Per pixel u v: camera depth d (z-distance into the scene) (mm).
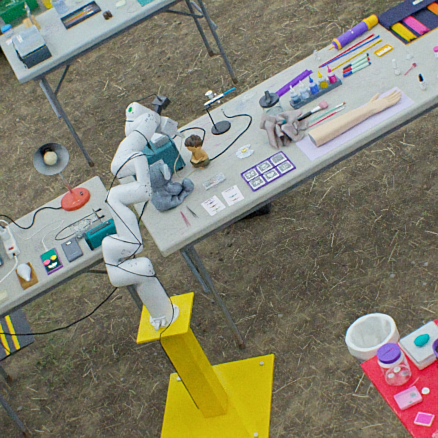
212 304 5592
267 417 4918
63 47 6472
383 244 5463
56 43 6539
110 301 5891
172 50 7552
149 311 4662
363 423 4724
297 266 5570
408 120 4943
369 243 5504
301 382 5011
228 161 5094
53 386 5575
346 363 4997
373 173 5877
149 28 7882
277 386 5045
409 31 5321
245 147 5111
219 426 4980
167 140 5101
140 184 4530
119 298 5877
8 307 4939
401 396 3774
